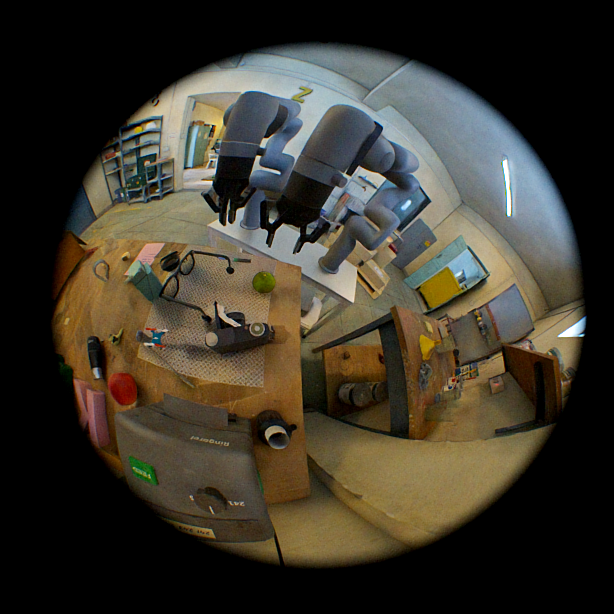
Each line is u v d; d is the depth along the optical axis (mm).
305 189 142
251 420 181
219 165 104
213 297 261
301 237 244
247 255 361
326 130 66
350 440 343
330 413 743
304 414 737
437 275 2870
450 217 1951
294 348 302
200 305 236
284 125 95
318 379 1049
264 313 308
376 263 2002
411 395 334
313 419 635
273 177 379
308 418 655
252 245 539
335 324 1415
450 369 596
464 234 1684
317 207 177
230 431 108
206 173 1921
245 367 232
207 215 1281
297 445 184
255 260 366
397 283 2830
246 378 222
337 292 637
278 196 2060
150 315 151
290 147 1172
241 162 116
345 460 216
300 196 152
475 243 1450
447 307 2211
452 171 856
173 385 131
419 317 591
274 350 279
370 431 416
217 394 176
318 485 143
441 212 1993
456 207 1676
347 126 57
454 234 1953
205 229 1176
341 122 53
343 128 60
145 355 113
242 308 287
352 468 171
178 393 130
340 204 2112
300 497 86
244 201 221
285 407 225
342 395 782
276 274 378
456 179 965
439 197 1655
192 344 179
